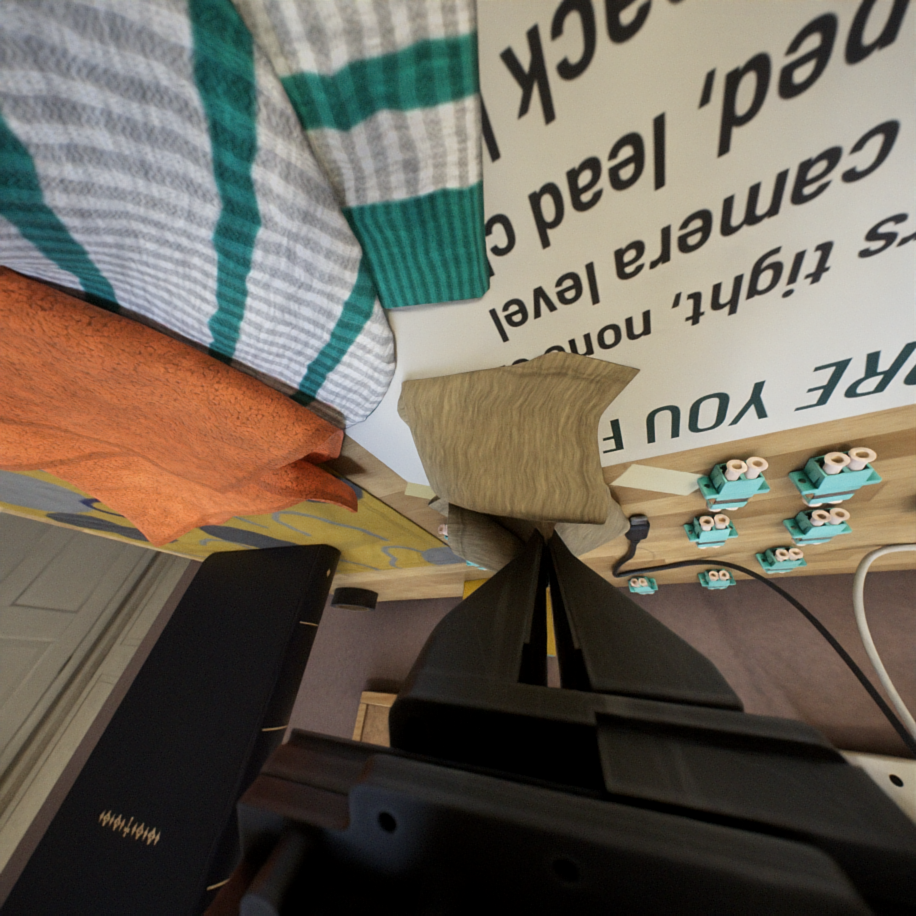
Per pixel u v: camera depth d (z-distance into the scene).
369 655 0.414
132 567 2.241
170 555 2.294
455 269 0.063
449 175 0.051
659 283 0.067
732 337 0.076
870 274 0.063
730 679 0.234
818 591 0.235
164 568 2.167
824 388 0.088
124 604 2.149
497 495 0.096
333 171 0.051
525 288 0.069
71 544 2.037
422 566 0.266
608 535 0.150
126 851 0.150
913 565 0.201
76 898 0.145
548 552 0.108
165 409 0.091
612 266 0.065
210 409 0.084
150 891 0.137
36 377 0.081
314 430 0.092
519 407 0.093
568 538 0.147
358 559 0.259
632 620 0.059
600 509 0.093
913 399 0.089
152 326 0.077
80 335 0.067
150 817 0.156
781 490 0.134
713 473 0.124
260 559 0.239
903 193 0.053
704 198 0.055
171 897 0.134
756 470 0.108
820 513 0.140
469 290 0.066
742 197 0.054
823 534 0.147
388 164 0.050
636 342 0.079
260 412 0.085
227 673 0.190
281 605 0.206
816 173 0.051
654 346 0.080
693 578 0.254
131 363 0.073
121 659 1.721
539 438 0.098
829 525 0.141
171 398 0.085
